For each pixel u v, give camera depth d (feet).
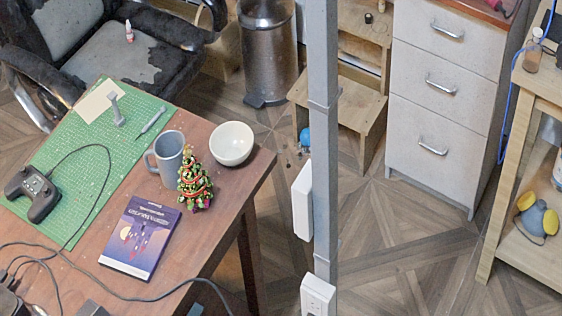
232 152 4.973
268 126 8.558
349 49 8.122
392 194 7.870
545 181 7.066
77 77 7.056
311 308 4.717
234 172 4.908
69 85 6.115
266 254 7.576
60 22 6.955
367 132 7.390
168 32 7.229
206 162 4.980
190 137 5.124
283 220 7.792
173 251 4.600
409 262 7.387
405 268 7.352
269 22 7.735
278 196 7.973
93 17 7.327
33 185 4.873
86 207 4.852
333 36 3.148
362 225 7.677
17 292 4.542
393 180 7.973
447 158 7.065
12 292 4.342
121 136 5.185
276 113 8.665
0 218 4.901
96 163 5.065
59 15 6.922
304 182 4.002
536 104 5.211
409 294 7.188
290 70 8.429
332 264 4.502
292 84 8.629
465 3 5.454
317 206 4.076
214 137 4.915
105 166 5.039
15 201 4.956
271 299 7.284
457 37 5.776
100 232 4.738
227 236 4.709
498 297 7.087
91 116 5.331
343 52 8.632
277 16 7.745
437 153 6.951
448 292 7.164
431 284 7.229
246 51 8.200
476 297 7.107
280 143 8.394
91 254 4.647
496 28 5.561
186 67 7.107
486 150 6.721
